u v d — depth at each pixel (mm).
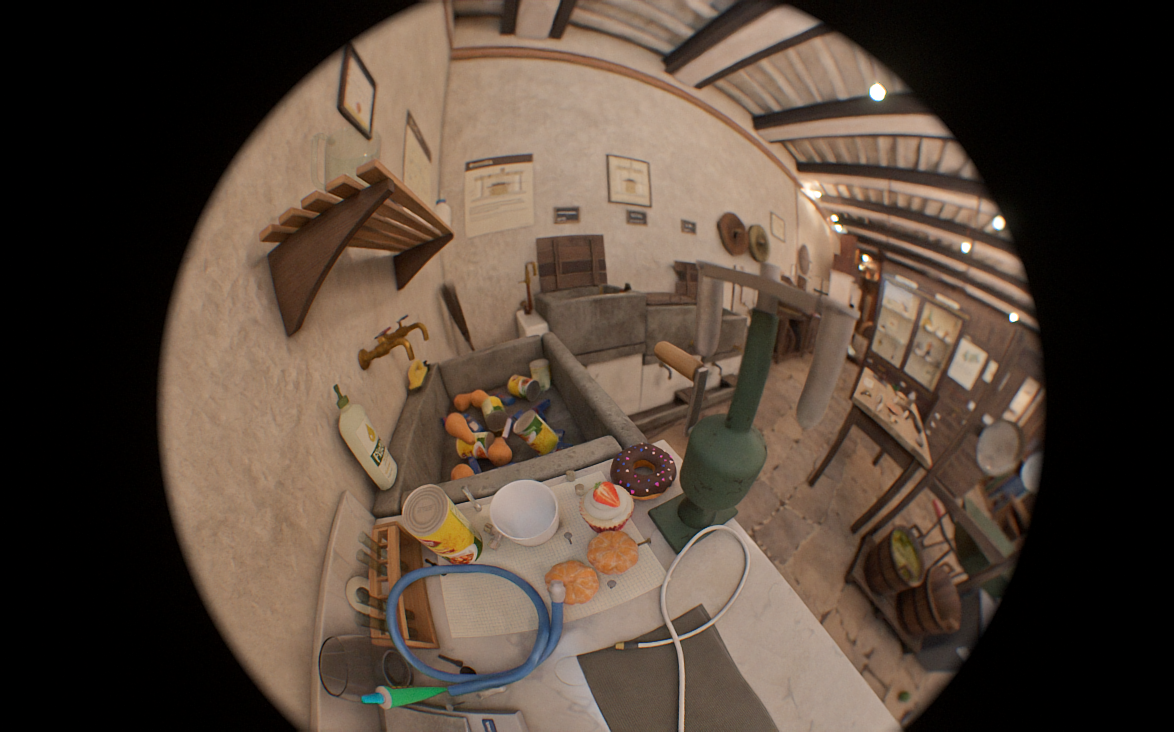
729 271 133
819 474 1063
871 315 3289
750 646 118
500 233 1228
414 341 723
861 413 724
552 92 482
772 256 2282
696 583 216
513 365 941
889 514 455
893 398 694
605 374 1588
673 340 1629
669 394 1948
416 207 212
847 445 1352
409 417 508
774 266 111
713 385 2157
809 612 121
